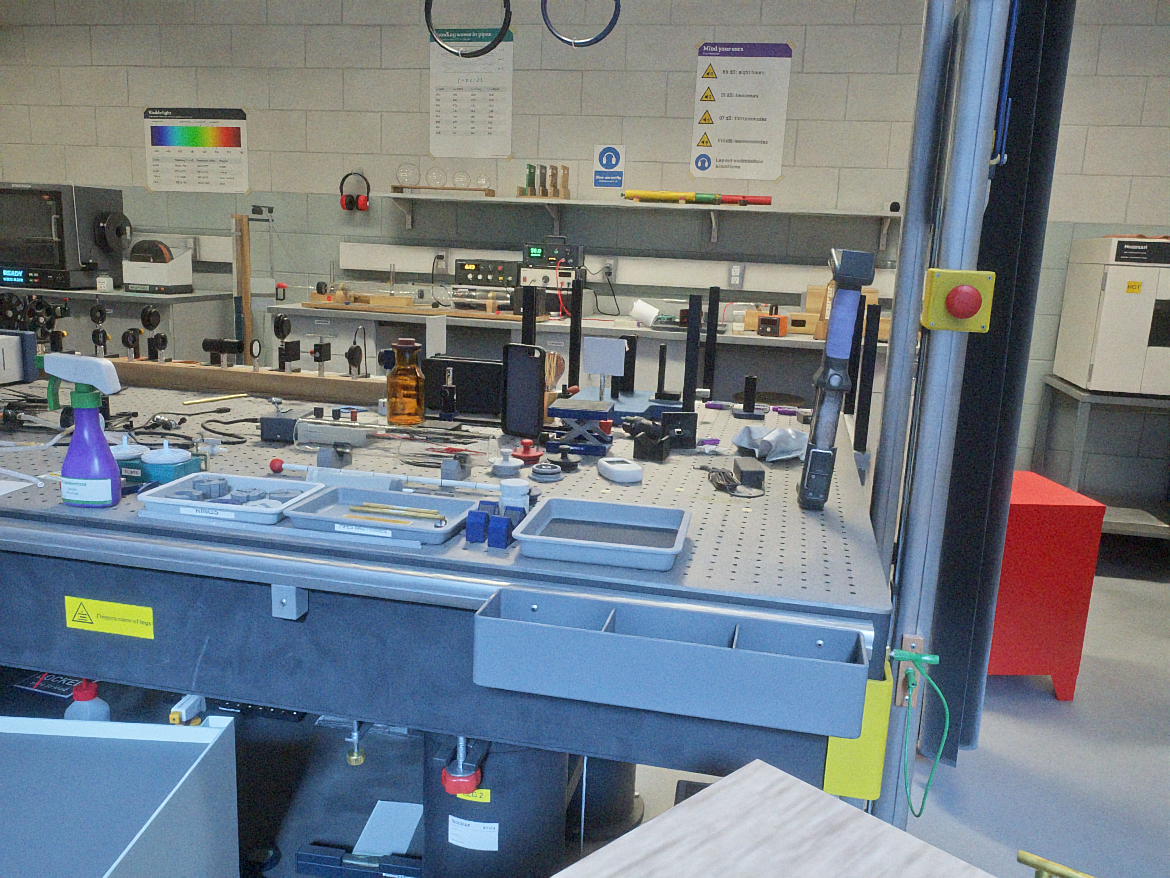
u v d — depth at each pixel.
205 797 1.224
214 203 5.031
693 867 0.610
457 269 4.472
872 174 4.323
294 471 1.391
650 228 4.578
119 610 1.152
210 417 1.750
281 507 1.130
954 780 2.335
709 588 0.990
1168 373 3.650
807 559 1.098
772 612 0.965
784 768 1.010
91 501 1.163
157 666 1.156
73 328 4.642
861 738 0.976
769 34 4.303
